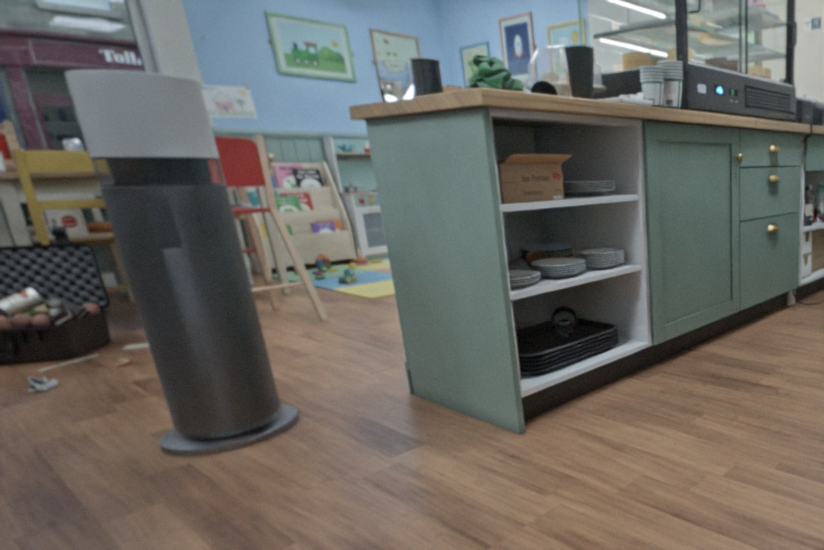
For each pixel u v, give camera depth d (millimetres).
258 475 1461
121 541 1210
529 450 1574
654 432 1674
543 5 4632
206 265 1515
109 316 3114
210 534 1227
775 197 2734
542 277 1839
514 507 1310
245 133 4262
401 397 1950
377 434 1679
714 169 2298
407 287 1815
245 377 1625
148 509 1322
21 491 1405
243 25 4182
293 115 4504
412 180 1658
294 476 1453
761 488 1376
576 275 1864
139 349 2523
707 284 2374
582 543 1182
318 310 2934
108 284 3793
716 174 2315
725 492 1362
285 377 2155
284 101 4444
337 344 2557
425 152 1591
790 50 2743
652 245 2036
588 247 2174
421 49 5241
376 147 1721
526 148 2177
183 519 1282
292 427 1732
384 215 1788
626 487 1388
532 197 1645
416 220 1696
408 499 1345
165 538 1216
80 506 1339
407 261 1778
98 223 2913
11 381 2154
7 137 2734
